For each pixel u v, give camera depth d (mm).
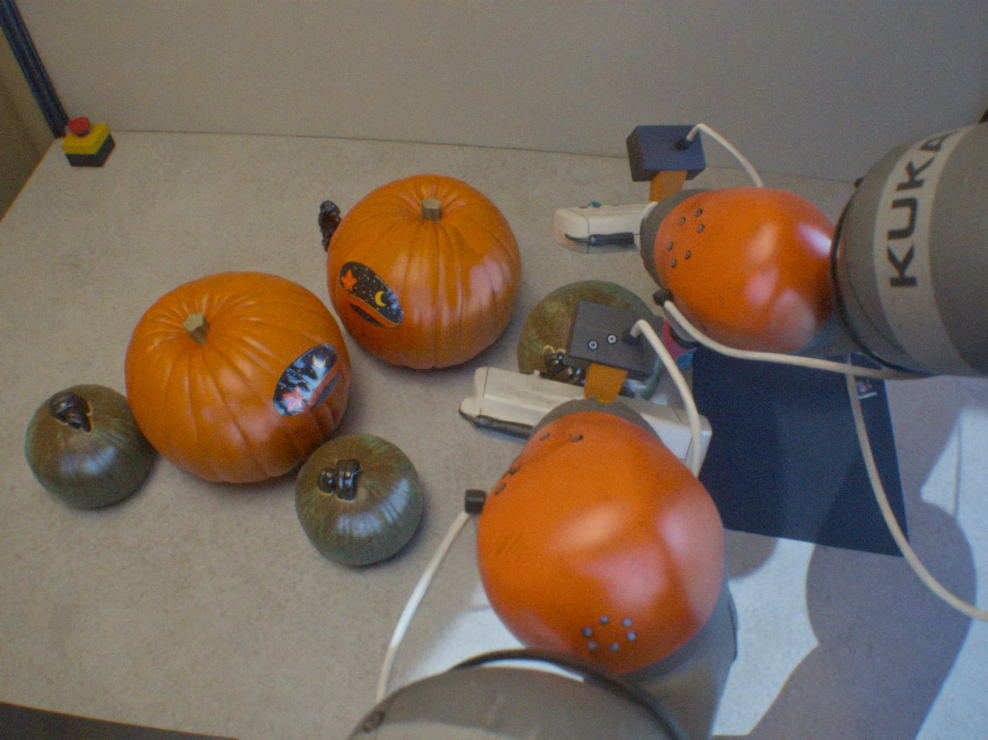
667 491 311
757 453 926
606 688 356
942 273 293
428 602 788
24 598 749
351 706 715
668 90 1156
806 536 857
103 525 811
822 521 871
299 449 787
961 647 779
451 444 911
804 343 492
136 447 798
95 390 792
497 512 328
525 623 304
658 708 223
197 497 843
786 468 914
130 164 1203
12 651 712
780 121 1193
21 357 946
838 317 388
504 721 195
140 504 832
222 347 729
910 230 307
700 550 311
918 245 303
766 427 951
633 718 212
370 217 867
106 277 1043
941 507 893
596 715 204
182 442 721
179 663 726
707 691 331
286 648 746
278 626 759
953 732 719
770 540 855
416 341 855
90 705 689
